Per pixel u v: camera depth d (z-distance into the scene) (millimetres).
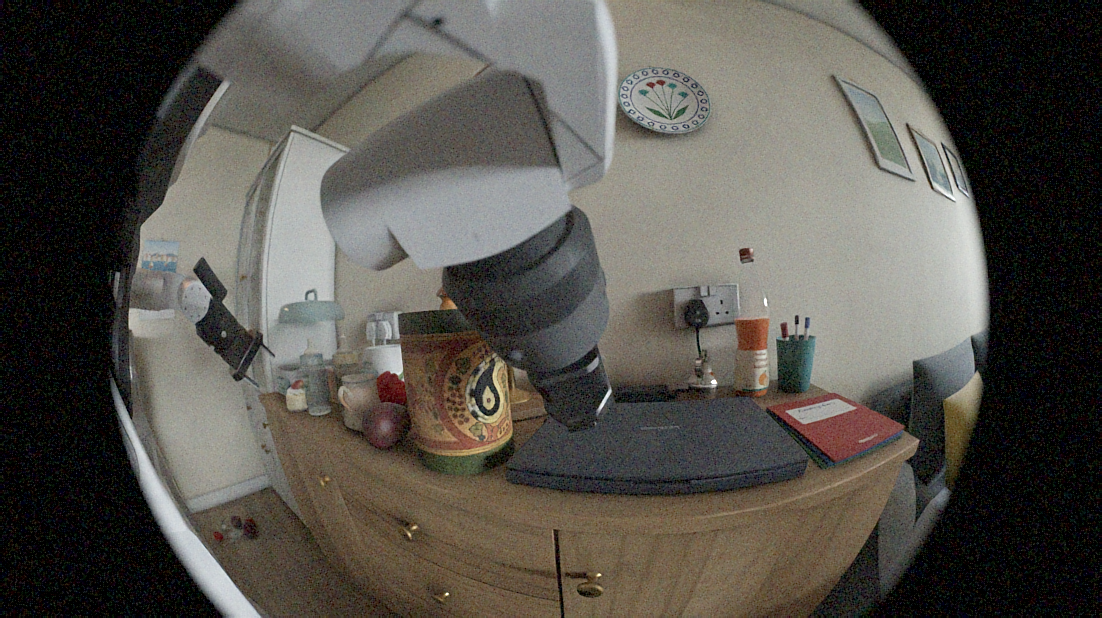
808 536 139
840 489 125
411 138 78
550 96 56
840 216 410
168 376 369
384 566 347
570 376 185
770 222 489
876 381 369
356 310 876
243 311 729
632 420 368
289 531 632
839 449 162
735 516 165
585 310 147
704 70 497
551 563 231
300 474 433
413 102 800
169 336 409
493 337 149
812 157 422
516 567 245
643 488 226
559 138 74
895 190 291
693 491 209
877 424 153
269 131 861
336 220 87
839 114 347
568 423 206
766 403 380
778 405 334
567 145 79
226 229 794
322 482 344
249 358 332
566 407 210
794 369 383
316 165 763
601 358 229
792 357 386
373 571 372
